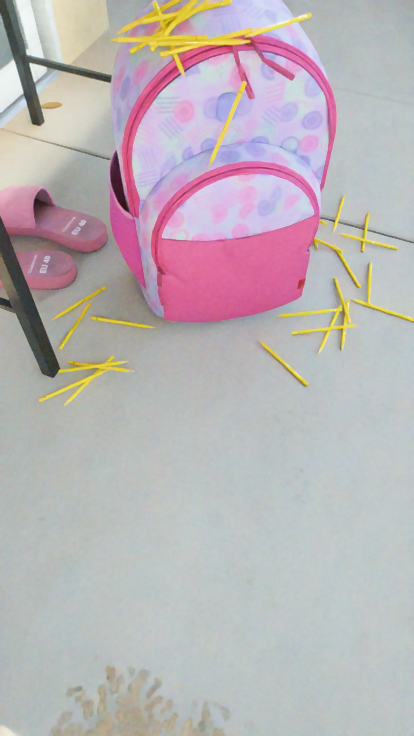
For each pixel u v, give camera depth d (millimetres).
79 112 1308
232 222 755
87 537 741
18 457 808
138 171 723
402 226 1084
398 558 725
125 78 687
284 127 716
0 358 908
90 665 656
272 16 652
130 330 940
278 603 694
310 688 643
